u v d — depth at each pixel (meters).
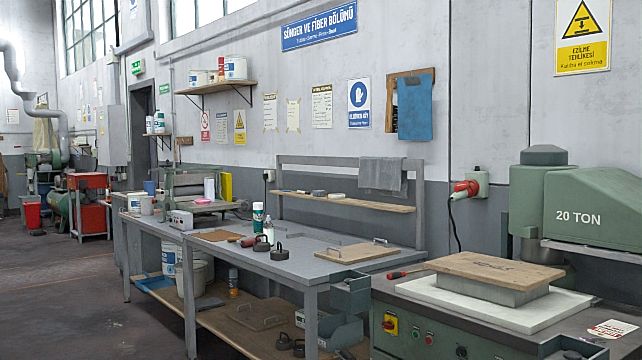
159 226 3.560
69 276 5.202
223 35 4.136
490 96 2.172
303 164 3.189
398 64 2.593
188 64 4.743
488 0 2.152
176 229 3.429
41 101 9.857
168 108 5.225
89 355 3.267
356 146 2.894
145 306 4.219
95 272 5.345
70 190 7.254
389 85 2.549
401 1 2.550
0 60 9.400
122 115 6.438
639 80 1.708
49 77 9.922
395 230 2.683
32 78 9.741
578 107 1.877
